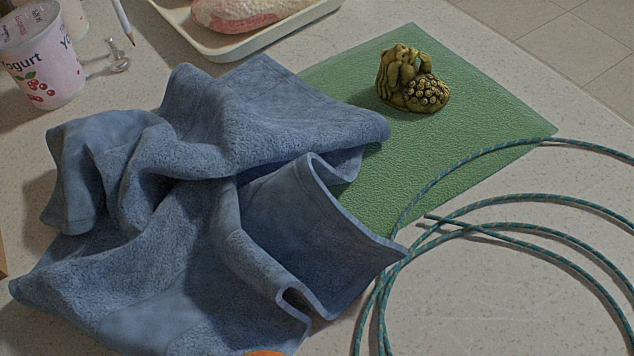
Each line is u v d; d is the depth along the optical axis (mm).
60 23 409
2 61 397
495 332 269
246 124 320
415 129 363
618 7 1863
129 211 300
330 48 435
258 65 427
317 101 386
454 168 334
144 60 465
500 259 295
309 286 297
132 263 284
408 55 358
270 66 423
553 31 1812
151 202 311
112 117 339
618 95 1578
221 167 307
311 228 277
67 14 480
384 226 317
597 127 344
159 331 265
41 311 315
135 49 479
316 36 448
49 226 358
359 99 389
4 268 335
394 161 347
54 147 356
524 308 274
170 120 397
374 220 321
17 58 391
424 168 340
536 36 1805
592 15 1847
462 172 334
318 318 289
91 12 541
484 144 346
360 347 275
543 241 297
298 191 275
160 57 464
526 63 393
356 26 450
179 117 391
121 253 279
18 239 355
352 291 291
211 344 264
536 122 351
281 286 245
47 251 338
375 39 431
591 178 319
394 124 369
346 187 340
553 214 308
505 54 402
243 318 285
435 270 297
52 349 297
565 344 258
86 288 276
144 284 294
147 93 434
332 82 404
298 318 269
